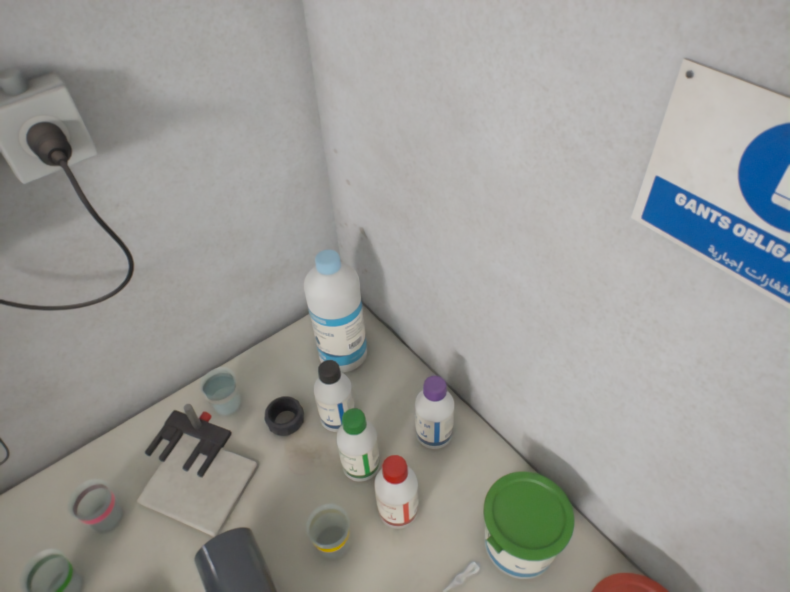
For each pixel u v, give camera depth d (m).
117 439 0.958
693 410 0.562
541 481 0.763
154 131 0.750
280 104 0.843
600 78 0.467
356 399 0.983
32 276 0.759
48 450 0.941
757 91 0.374
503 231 0.666
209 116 0.785
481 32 0.546
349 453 0.822
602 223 0.540
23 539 0.855
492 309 0.766
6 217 0.698
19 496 0.901
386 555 0.811
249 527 0.848
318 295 0.886
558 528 0.724
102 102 0.691
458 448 0.912
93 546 0.842
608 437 0.696
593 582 0.772
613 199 0.516
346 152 0.883
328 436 0.939
